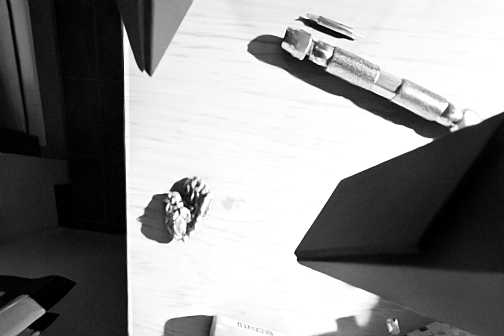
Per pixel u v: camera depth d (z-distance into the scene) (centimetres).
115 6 80.3
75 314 44.0
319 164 13.8
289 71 12.4
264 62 12.4
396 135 12.9
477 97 11.9
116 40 83.6
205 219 15.7
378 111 12.6
